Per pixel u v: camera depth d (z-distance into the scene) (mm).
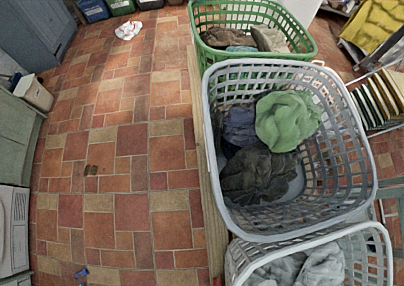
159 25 1373
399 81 672
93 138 952
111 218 786
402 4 273
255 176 369
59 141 945
